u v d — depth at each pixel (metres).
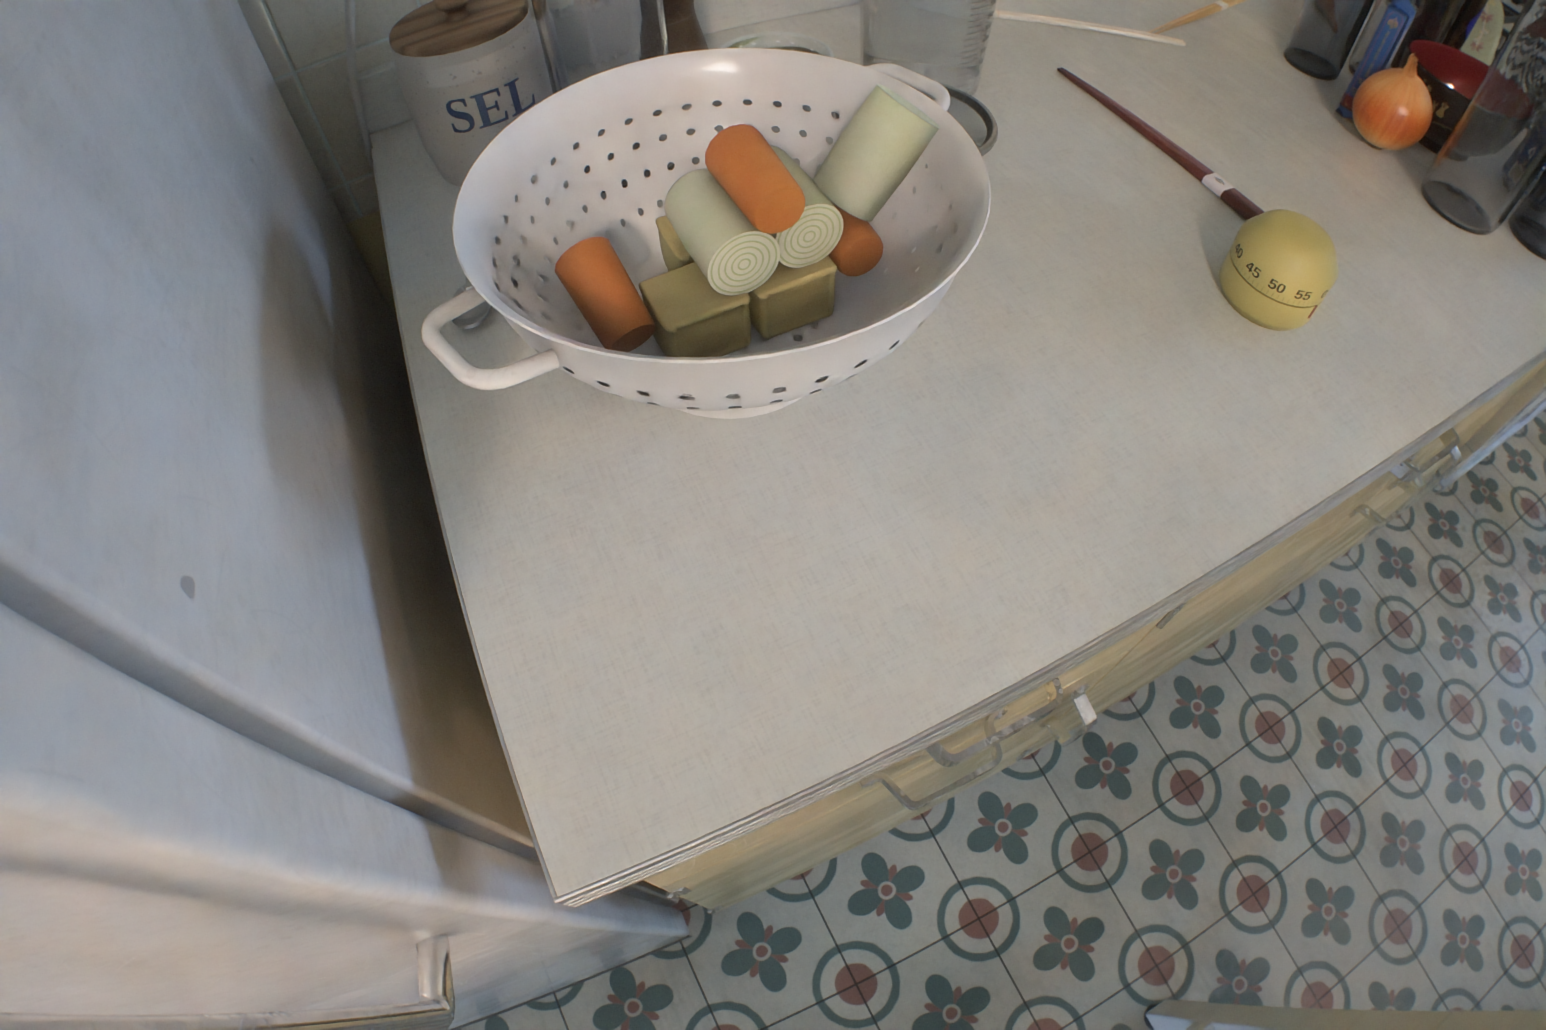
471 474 0.369
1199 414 0.384
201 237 0.268
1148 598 0.328
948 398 0.389
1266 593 0.942
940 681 0.311
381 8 0.489
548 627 0.326
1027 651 0.317
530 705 0.307
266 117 0.413
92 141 0.190
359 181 0.592
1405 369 0.404
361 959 0.304
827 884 1.051
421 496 0.533
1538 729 1.100
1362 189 0.507
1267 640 1.229
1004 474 0.365
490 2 0.434
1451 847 1.010
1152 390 0.392
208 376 0.242
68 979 0.180
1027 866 1.054
